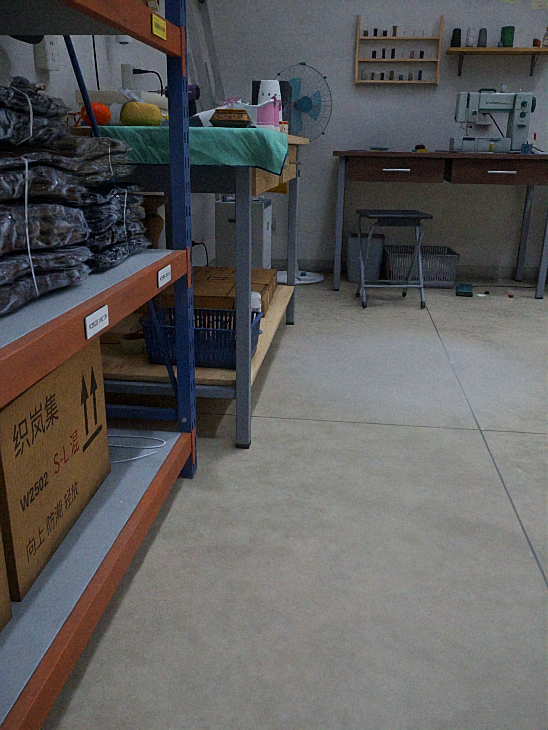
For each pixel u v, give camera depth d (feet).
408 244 13.618
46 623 3.060
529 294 12.177
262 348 6.609
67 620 3.082
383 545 4.396
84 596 3.247
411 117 12.859
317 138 13.181
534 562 4.242
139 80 8.628
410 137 12.974
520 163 11.131
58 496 3.603
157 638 3.534
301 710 3.097
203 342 5.903
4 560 2.997
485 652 3.474
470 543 4.435
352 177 11.516
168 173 5.452
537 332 9.631
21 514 3.169
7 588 3.038
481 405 6.838
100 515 3.958
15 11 3.559
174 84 4.342
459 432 6.176
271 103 6.203
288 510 4.801
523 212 12.997
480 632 3.618
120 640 3.515
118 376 5.824
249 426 5.730
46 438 3.414
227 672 3.314
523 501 4.978
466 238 13.447
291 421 6.360
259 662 3.381
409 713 3.091
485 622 3.695
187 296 4.784
